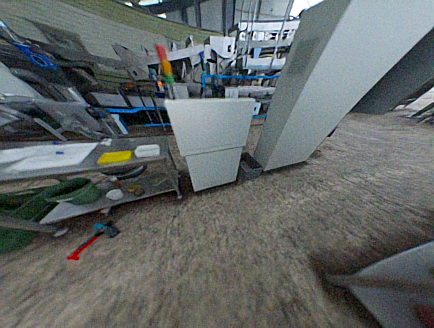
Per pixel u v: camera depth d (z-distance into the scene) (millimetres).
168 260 1210
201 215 1565
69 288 1131
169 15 11875
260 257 1252
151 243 1317
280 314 1020
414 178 2356
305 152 2286
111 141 1379
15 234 1342
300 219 1594
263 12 14082
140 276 1138
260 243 1345
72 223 1504
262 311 1019
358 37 1180
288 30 4212
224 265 1189
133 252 1264
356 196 1963
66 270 1210
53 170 990
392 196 2013
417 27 1358
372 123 4587
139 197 1523
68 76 3945
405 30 1327
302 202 1805
